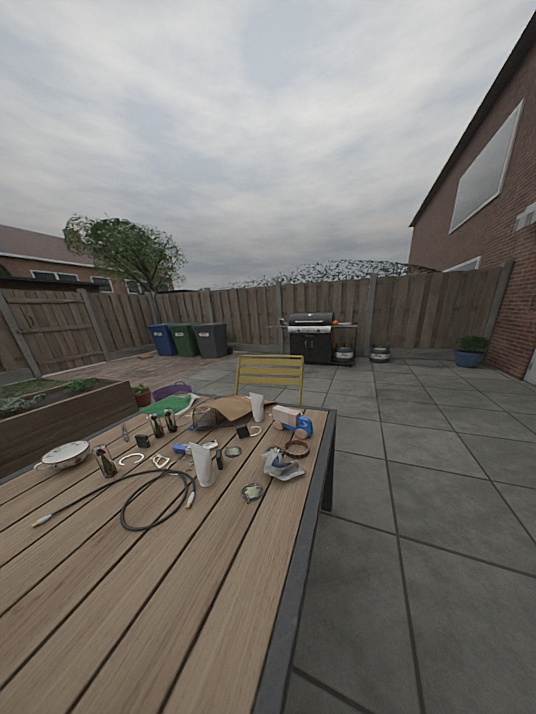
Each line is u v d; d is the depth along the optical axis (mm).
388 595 746
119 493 517
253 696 240
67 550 396
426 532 944
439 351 3598
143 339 5264
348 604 728
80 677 257
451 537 920
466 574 795
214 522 437
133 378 3324
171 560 374
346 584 780
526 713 525
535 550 860
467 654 615
